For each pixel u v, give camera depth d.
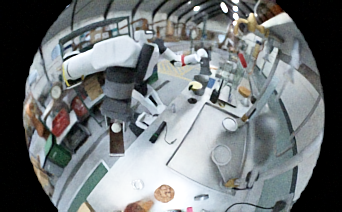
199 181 0.335
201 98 0.714
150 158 0.411
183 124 0.550
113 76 0.181
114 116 0.253
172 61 0.814
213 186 0.312
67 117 0.835
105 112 0.243
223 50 8.297
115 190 0.278
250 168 0.347
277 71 0.367
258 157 0.061
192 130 0.517
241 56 0.309
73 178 0.659
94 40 0.716
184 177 0.329
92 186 0.728
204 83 0.636
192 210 0.237
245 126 0.531
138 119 1.212
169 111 0.614
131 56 0.161
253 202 0.164
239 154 0.406
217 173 0.353
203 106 0.646
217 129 0.521
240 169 0.347
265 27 0.073
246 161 0.379
